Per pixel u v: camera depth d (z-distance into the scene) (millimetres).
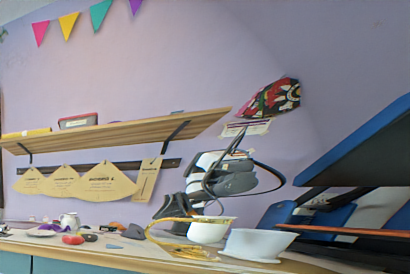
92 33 701
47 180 955
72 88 795
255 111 605
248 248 325
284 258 349
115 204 909
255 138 635
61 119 710
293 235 287
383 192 545
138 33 652
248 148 651
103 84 747
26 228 686
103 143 783
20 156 1016
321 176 381
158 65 662
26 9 743
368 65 499
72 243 391
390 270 281
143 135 686
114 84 733
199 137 691
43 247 370
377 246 336
